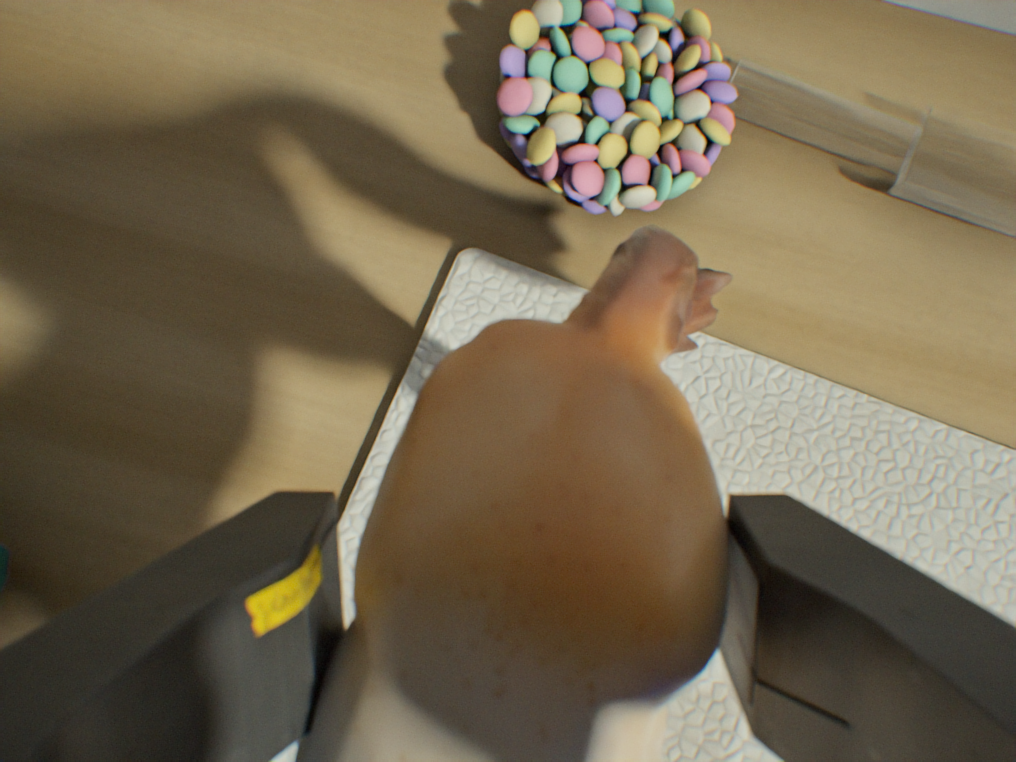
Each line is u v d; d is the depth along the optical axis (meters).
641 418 0.103
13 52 0.251
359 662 0.096
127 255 0.235
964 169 0.258
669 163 0.235
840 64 0.266
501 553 0.090
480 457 0.097
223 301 0.233
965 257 0.249
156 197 0.240
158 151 0.245
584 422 0.100
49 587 0.210
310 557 0.099
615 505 0.094
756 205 0.250
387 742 0.090
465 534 0.091
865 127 0.260
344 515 0.215
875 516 0.223
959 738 0.070
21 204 0.238
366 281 0.237
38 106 0.246
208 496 0.218
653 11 0.249
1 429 0.220
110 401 0.224
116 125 0.246
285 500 0.109
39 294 0.231
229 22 0.258
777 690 0.094
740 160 0.254
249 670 0.090
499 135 0.252
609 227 0.246
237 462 0.221
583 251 0.243
